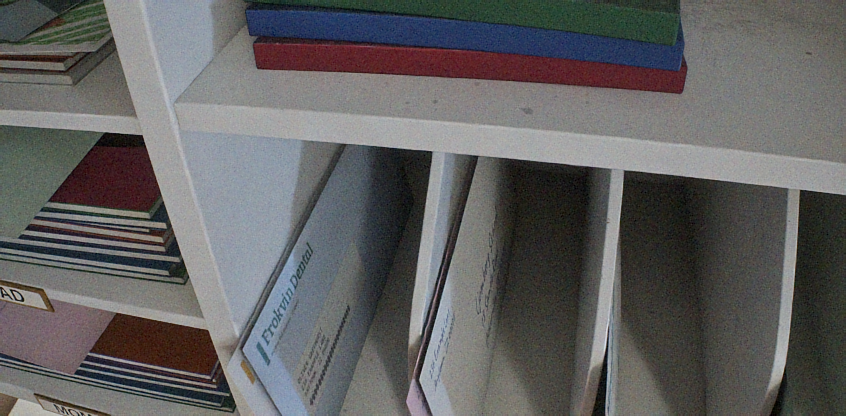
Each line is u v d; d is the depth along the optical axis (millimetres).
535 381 411
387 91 235
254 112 233
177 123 244
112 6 216
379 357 433
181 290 332
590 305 339
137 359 396
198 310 322
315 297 378
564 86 232
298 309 360
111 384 415
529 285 473
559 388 406
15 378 428
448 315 335
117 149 350
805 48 250
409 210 537
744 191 362
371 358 432
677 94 226
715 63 242
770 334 289
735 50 249
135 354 399
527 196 547
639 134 208
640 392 398
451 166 345
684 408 387
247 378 317
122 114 250
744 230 354
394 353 434
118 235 330
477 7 220
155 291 333
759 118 213
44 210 324
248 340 315
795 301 442
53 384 424
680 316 441
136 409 408
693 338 426
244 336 318
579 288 462
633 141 207
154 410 407
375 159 473
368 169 460
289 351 349
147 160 341
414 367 320
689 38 258
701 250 456
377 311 463
